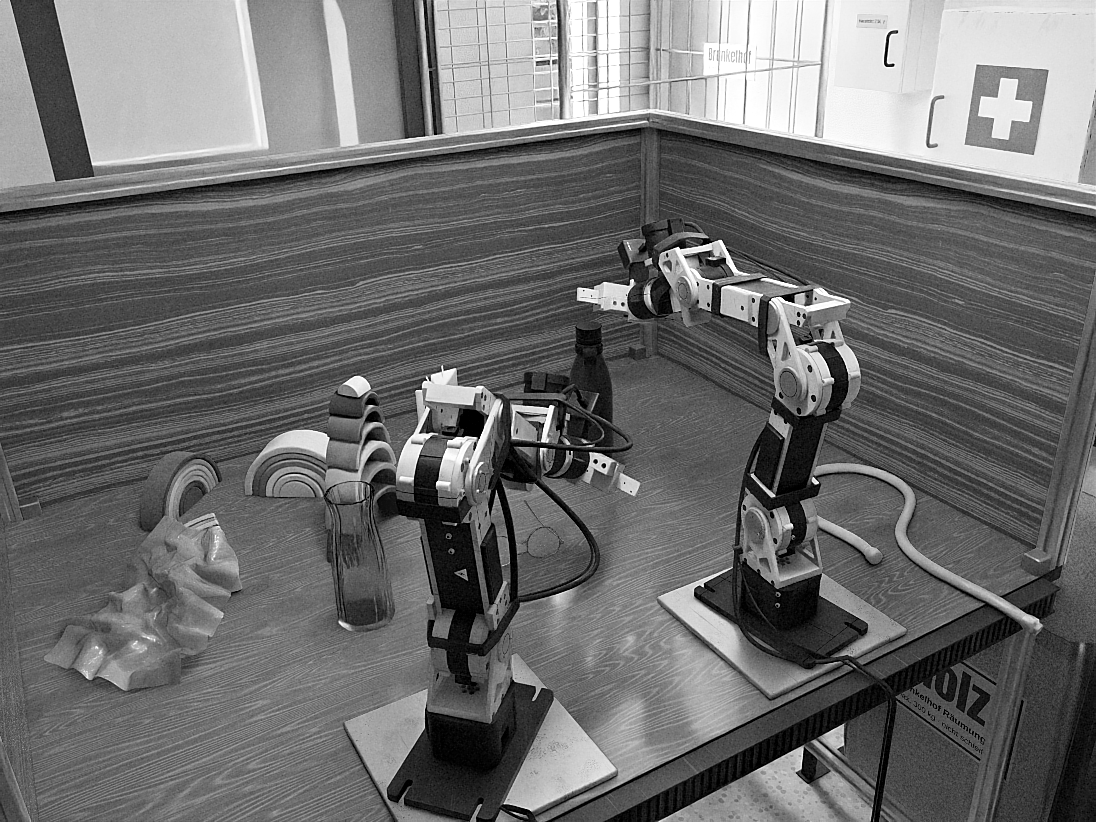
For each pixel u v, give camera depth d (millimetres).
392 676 1257
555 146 1947
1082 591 2088
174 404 1741
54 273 1565
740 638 1290
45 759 1144
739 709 1181
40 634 1363
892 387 1639
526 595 1094
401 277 1878
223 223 1672
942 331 1520
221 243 1682
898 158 1478
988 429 1490
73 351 1622
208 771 1118
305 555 1524
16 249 1525
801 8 2294
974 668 1765
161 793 1090
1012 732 1572
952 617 1329
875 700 1238
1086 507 2027
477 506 965
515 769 1080
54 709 1222
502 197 1927
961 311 1480
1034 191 1304
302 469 1667
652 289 1409
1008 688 1527
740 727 1159
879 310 1623
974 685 1775
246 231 1696
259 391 1814
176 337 1700
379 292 1866
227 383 1777
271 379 1817
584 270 2091
